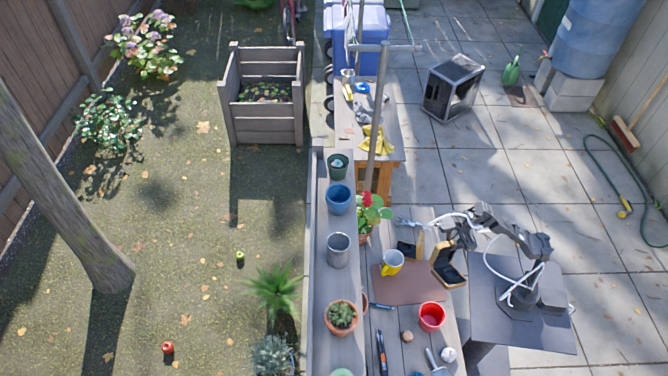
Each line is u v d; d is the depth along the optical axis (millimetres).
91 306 2569
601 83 3705
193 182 3296
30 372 2282
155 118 3830
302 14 5250
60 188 1961
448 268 1436
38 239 2899
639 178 3381
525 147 3619
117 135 3632
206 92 4106
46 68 3253
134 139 3633
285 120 3371
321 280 1335
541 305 1663
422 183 3318
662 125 3158
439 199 3207
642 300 2628
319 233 1459
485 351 2055
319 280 1335
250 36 4860
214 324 2511
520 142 3662
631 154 3508
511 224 1369
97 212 3079
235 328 2497
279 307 2440
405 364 1550
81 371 2296
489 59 4592
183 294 2642
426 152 3559
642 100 3372
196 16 5211
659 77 3182
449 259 1476
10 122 1625
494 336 1607
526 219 3080
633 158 3483
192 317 2538
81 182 3282
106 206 3119
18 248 2853
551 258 2848
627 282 2717
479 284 1763
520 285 1670
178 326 2497
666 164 3118
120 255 2597
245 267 2786
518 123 3841
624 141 3503
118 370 2308
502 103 4045
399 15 5276
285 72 3720
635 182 3347
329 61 4505
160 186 3264
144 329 2478
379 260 1861
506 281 1763
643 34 3345
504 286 1746
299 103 3214
